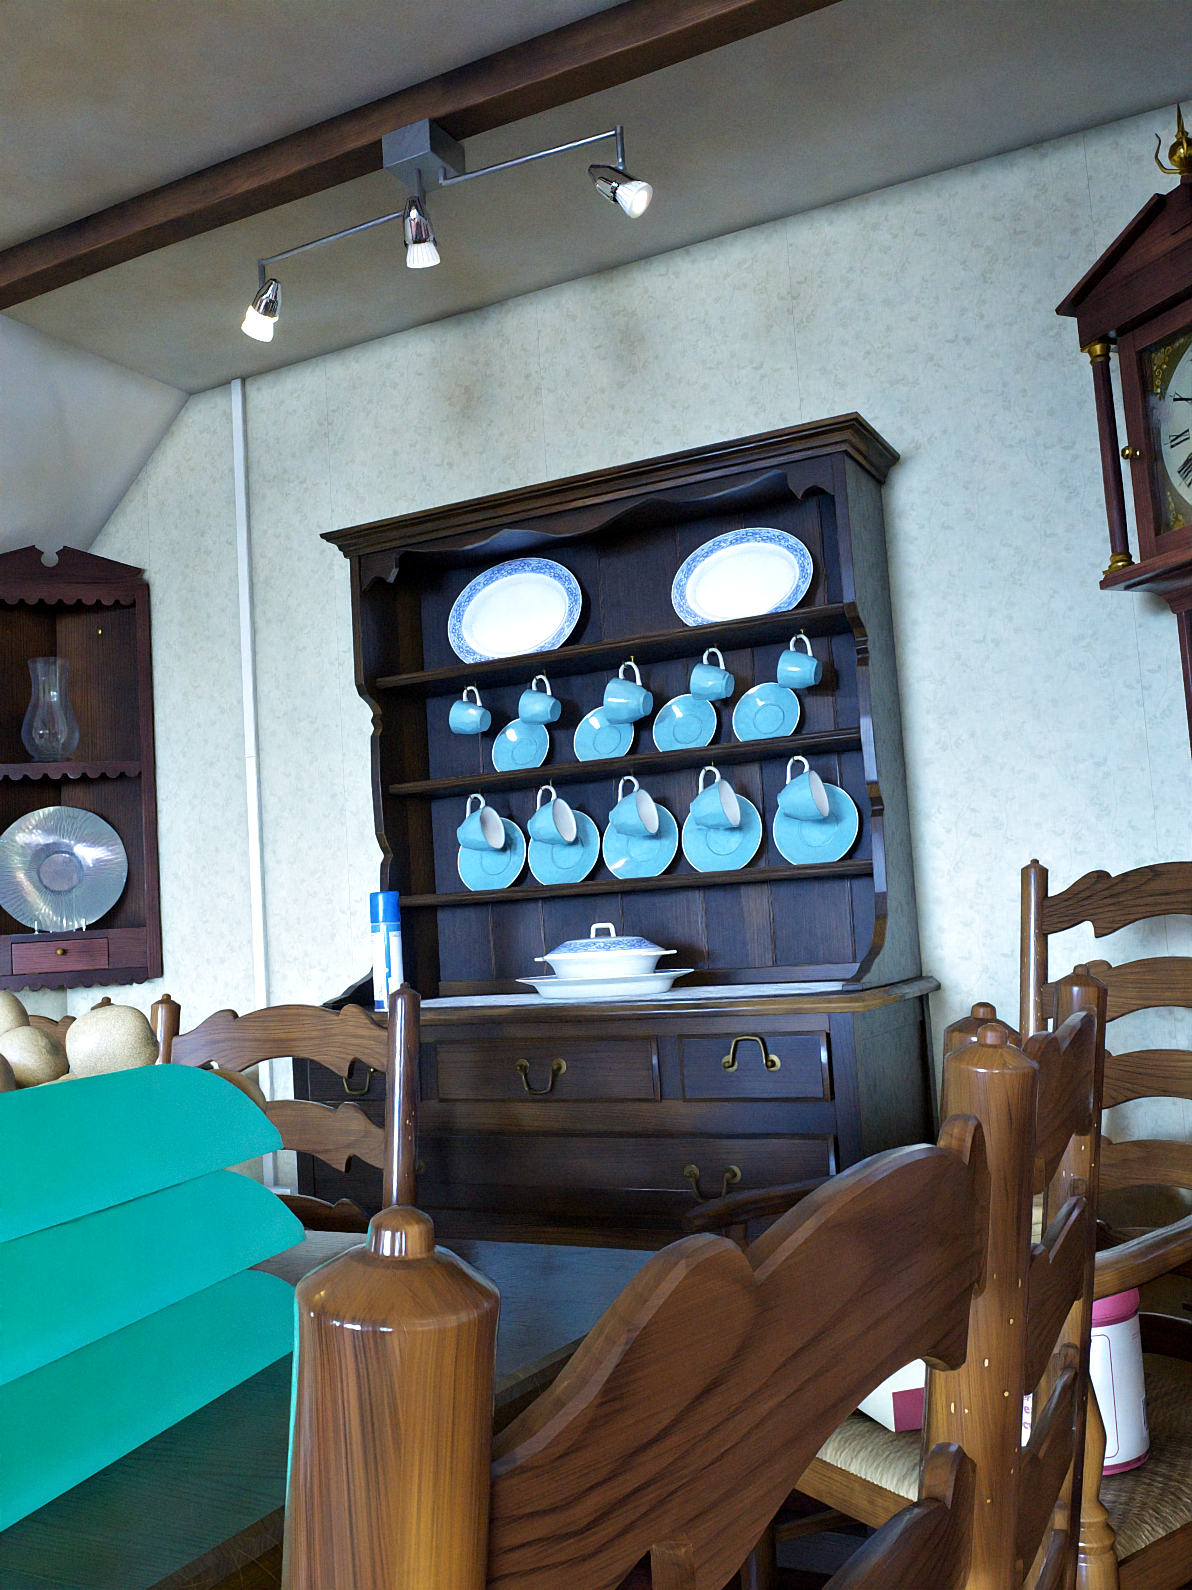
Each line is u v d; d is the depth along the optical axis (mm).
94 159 2250
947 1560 438
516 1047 2225
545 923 2704
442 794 2762
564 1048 2186
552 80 2011
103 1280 685
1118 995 1725
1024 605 2355
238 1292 800
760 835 2480
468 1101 2265
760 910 2506
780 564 2509
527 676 2686
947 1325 422
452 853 2809
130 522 3308
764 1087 2034
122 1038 791
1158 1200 2211
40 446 3058
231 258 2609
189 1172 757
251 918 3077
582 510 2487
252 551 3131
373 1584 224
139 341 2936
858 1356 355
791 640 2393
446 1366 229
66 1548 574
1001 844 2352
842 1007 1980
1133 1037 2241
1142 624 2268
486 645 2764
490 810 2674
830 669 2472
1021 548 2362
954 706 2400
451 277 2744
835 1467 1443
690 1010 2085
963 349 2424
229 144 2235
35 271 2479
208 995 3122
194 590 3204
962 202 2438
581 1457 271
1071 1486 939
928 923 2401
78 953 3127
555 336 2801
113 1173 698
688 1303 294
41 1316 639
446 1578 229
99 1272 682
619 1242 2139
